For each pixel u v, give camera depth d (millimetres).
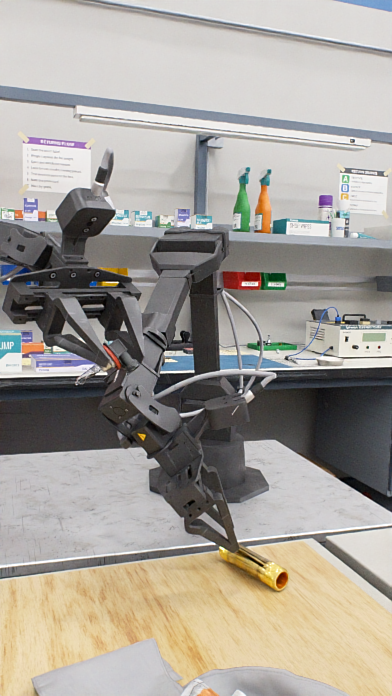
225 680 526
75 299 609
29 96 2140
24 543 831
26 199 2309
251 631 634
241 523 918
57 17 2533
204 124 2343
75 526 891
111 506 971
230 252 2903
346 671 574
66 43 2556
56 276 636
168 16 2682
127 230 2405
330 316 3122
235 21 2752
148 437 713
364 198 3108
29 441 2695
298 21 2883
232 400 719
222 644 611
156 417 706
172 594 703
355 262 3134
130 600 688
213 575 750
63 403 2725
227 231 936
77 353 602
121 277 695
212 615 662
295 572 764
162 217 2493
